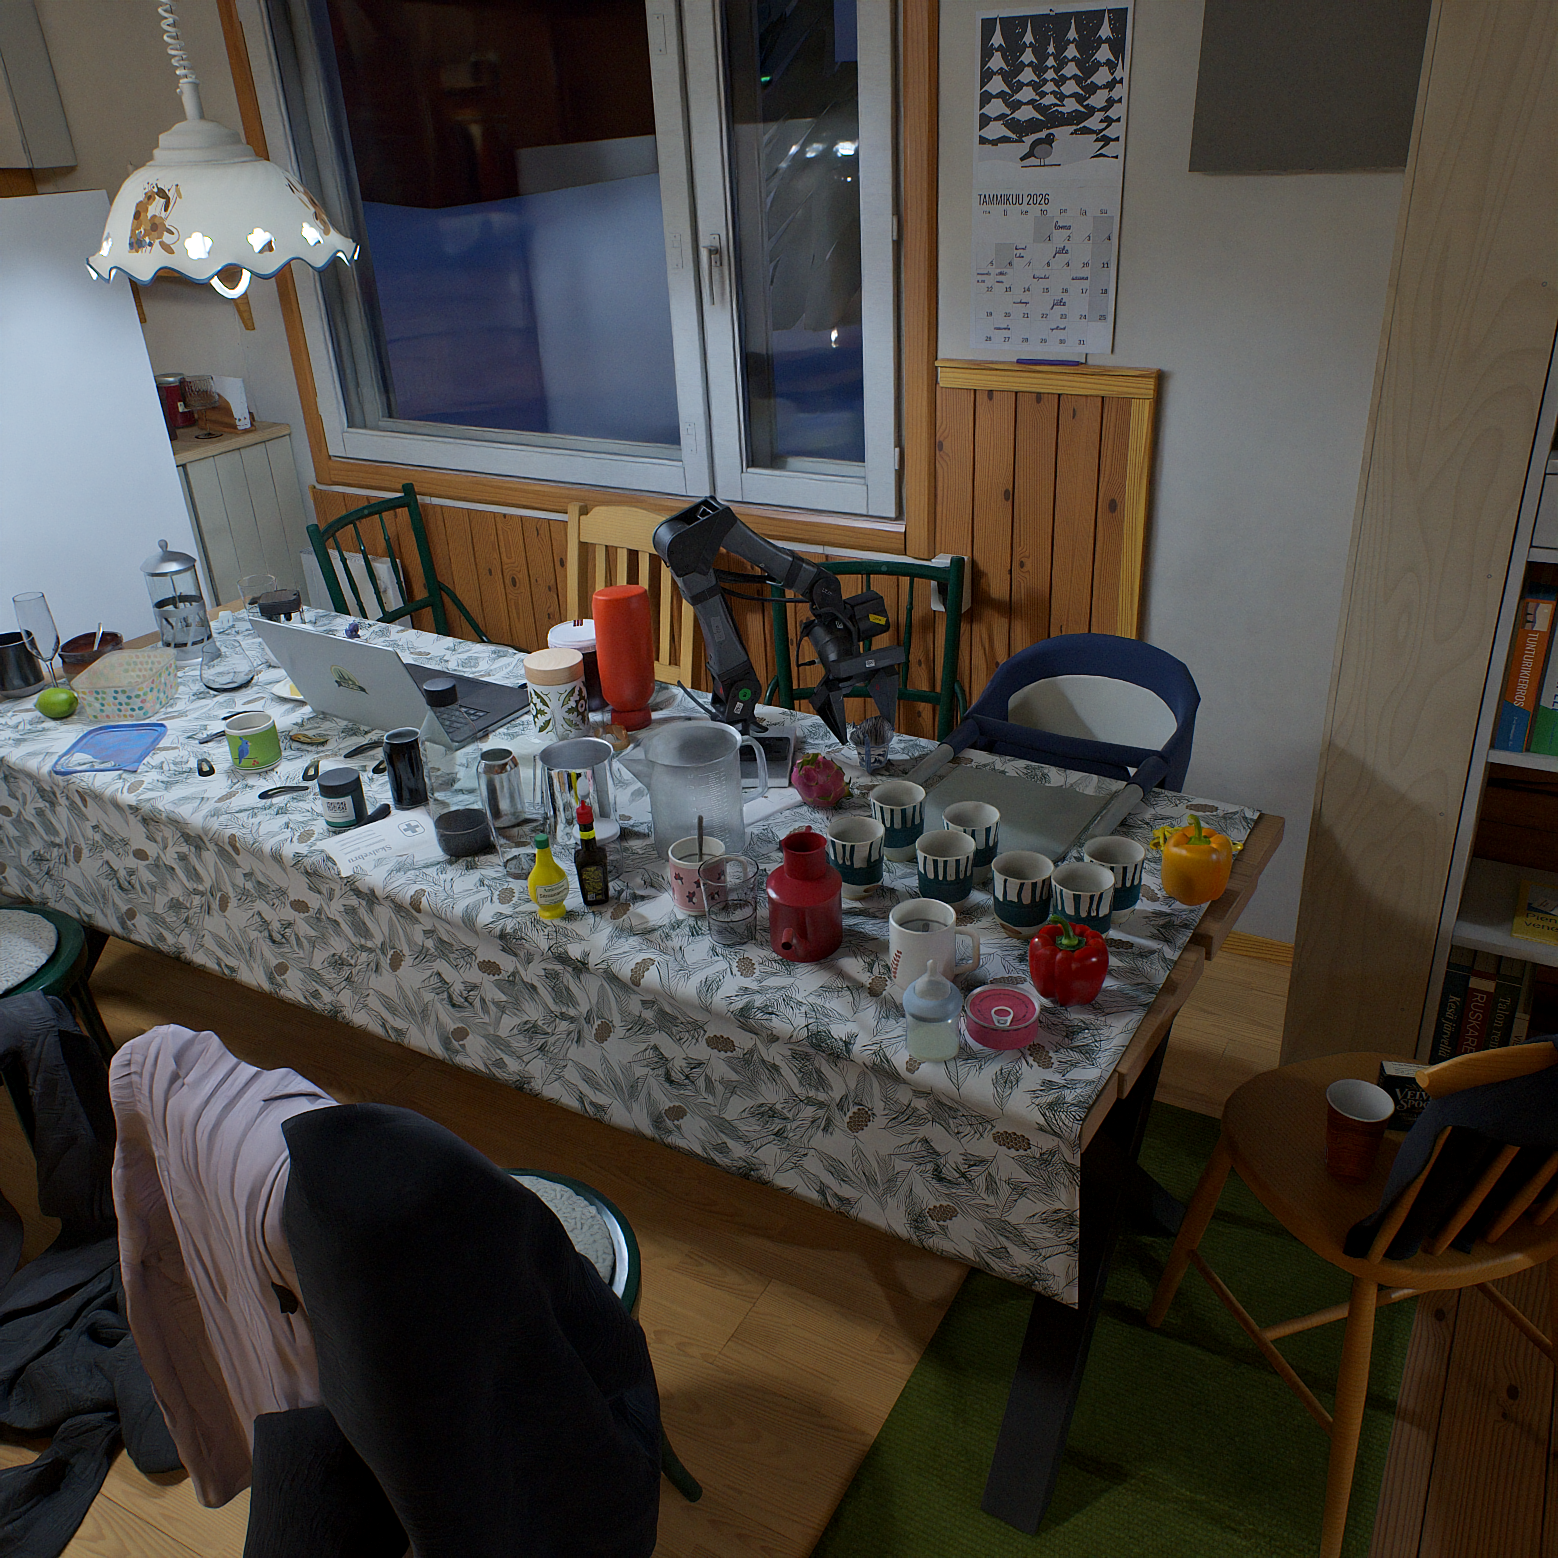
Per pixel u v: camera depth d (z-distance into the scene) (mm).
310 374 3754
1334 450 2578
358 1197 1258
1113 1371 2128
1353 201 2403
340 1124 1279
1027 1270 1646
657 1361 2188
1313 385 2550
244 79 3448
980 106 2633
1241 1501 1934
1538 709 2193
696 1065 1823
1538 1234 1748
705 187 2953
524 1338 1355
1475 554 2124
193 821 2253
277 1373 1412
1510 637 2151
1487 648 2170
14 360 2825
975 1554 1882
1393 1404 2061
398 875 2052
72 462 2965
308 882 2148
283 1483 1356
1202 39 2397
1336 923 2480
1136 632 2889
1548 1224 1762
